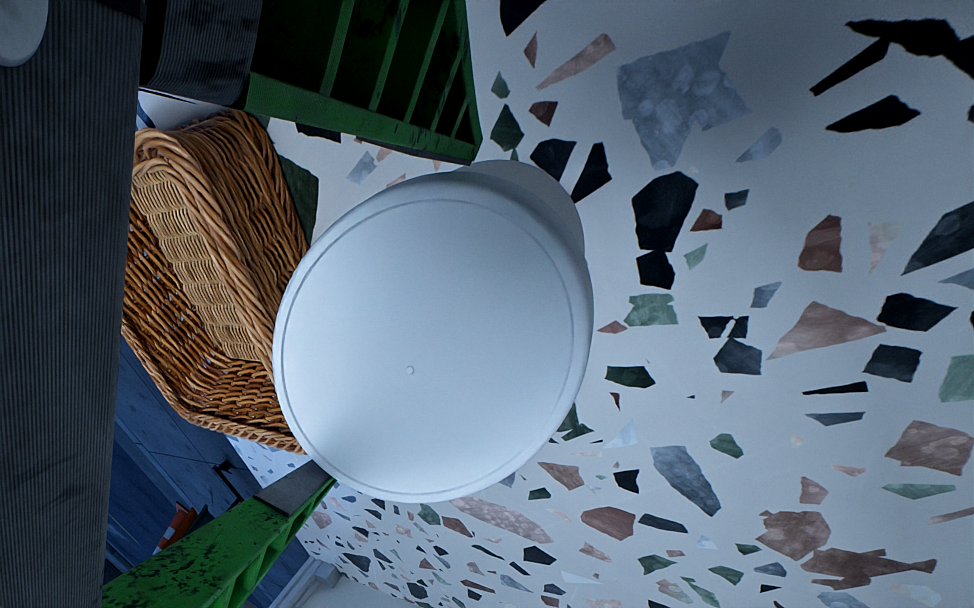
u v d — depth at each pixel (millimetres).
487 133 336
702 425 391
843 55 228
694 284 327
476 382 126
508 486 583
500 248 109
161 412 3200
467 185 105
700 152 280
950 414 296
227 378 725
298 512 148
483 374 125
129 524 7617
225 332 683
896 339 286
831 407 330
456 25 78
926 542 354
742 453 388
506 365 121
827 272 284
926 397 297
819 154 254
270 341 486
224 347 717
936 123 226
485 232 109
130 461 4663
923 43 213
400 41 75
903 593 390
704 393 373
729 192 284
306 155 431
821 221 270
